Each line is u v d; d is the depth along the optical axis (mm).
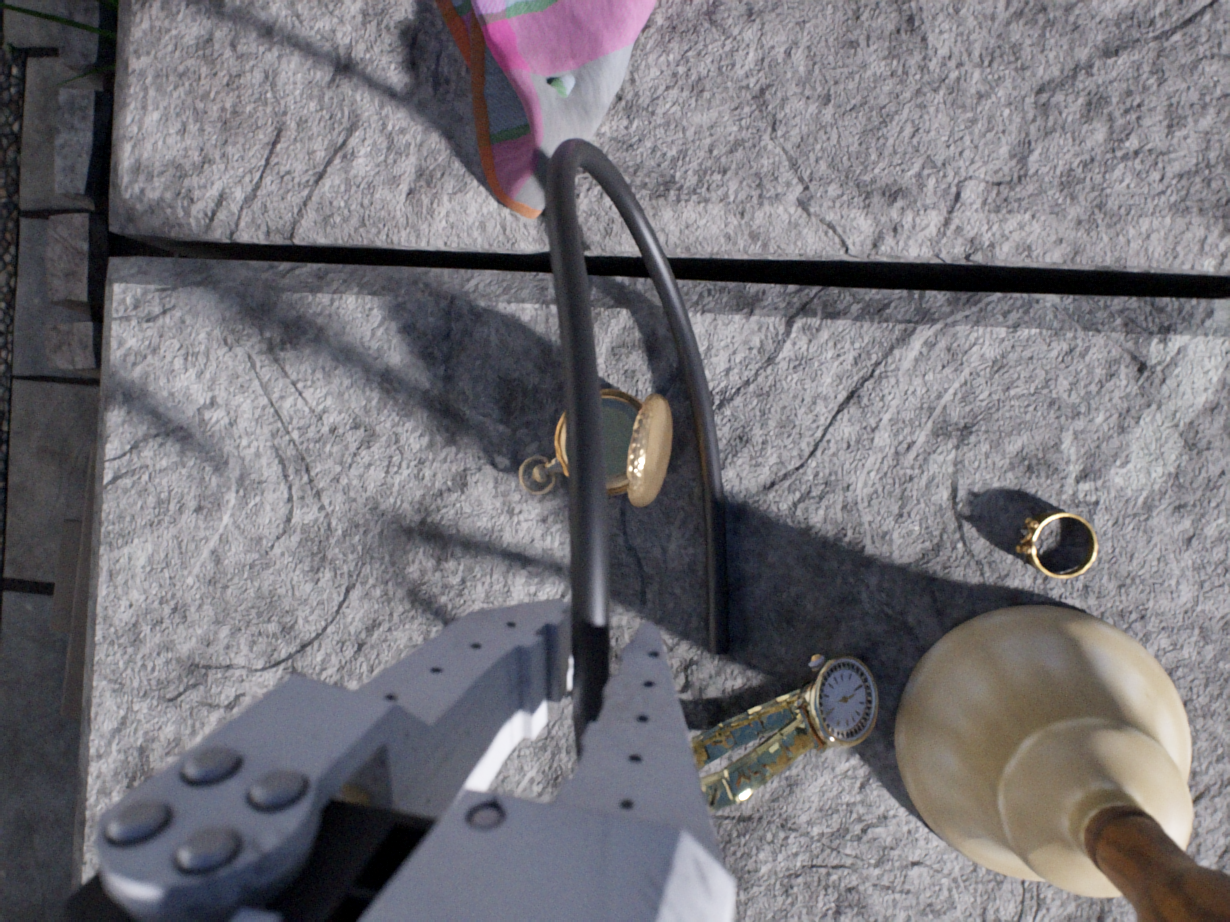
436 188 304
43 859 1428
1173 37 265
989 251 281
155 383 320
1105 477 271
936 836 281
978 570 277
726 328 289
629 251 302
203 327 317
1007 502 276
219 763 105
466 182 302
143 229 330
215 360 317
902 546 281
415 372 306
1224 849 268
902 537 281
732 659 290
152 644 323
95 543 333
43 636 1420
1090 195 269
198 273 323
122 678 325
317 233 318
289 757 108
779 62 283
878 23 278
